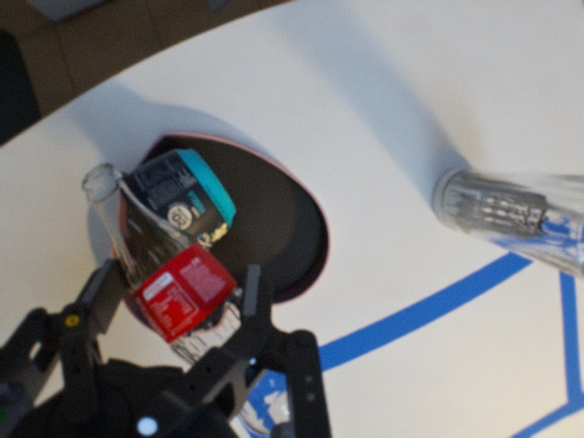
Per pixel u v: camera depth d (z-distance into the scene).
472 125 0.358
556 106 0.365
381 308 0.380
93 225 0.338
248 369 0.142
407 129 0.353
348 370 0.388
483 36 0.344
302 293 0.337
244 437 0.392
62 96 1.088
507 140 0.365
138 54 1.098
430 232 0.372
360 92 0.343
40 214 0.330
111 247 0.314
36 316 0.126
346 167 0.353
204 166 0.269
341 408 0.396
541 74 0.357
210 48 0.323
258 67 0.331
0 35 0.950
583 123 0.373
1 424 0.092
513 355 0.413
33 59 1.050
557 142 0.372
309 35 0.330
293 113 0.341
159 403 0.096
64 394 0.092
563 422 0.452
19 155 0.317
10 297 0.339
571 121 0.370
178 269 0.163
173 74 0.324
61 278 0.342
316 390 0.113
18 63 1.003
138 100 0.324
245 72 0.330
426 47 0.341
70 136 0.321
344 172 0.354
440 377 0.404
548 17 0.346
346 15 0.329
